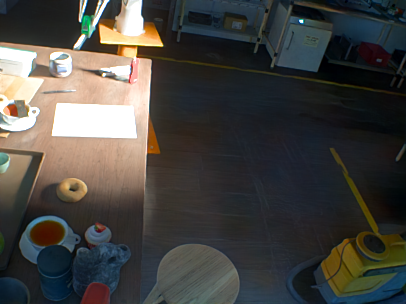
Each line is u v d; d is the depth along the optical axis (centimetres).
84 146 131.6
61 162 123.2
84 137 135.4
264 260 200.9
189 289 128.8
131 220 109.9
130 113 152.5
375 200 257.9
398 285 183.6
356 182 270.1
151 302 141.5
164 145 262.6
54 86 158.2
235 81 359.3
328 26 380.1
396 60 442.2
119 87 166.9
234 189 240.6
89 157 127.7
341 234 226.3
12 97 145.9
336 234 225.5
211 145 272.6
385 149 314.1
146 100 162.5
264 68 395.9
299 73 403.3
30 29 371.3
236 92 342.5
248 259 199.5
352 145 308.8
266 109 328.2
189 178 240.9
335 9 360.2
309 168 272.7
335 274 172.2
